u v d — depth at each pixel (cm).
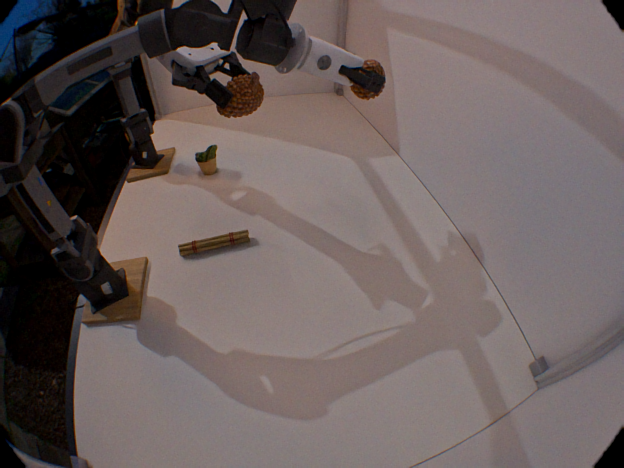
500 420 30.3
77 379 33.8
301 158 81.2
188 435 31.4
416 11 53.8
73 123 139.3
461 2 38.5
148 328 43.5
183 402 35.1
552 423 15.3
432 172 68.3
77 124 145.0
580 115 24.0
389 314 47.1
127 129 64.8
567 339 30.5
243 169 77.2
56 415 72.7
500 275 48.7
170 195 69.3
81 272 35.9
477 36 39.1
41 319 109.7
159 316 45.4
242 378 38.9
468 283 51.2
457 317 46.0
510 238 45.0
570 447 7.8
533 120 33.9
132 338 41.7
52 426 67.2
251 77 34.2
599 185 23.5
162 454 28.4
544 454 10.4
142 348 40.6
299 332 44.8
